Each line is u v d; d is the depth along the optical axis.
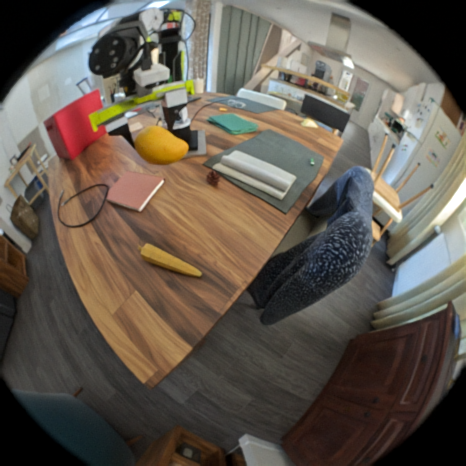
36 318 0.674
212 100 0.882
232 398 0.699
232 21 1.086
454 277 0.262
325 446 0.230
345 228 0.301
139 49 0.076
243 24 1.226
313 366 0.803
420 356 0.226
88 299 0.254
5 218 0.555
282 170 0.473
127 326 0.244
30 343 0.511
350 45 1.069
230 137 0.575
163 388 0.692
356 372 0.553
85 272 0.282
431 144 0.473
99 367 0.670
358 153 2.468
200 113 0.722
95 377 0.618
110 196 0.375
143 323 0.252
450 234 0.470
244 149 0.529
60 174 0.463
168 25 1.066
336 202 0.530
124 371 0.703
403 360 0.309
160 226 0.354
